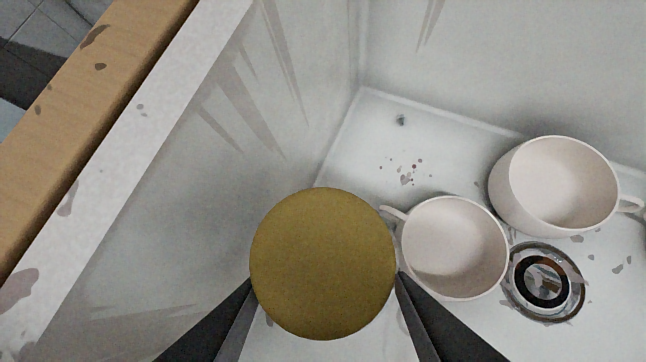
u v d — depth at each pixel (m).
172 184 0.130
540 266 0.302
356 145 0.371
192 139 0.131
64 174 0.113
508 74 0.280
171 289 0.159
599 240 0.306
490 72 0.287
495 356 0.087
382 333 0.303
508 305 0.297
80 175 0.115
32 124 0.120
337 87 0.305
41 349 0.100
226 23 0.131
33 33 0.840
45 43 0.873
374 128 0.376
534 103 0.298
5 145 0.119
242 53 0.141
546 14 0.218
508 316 0.294
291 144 0.244
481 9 0.235
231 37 0.130
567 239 0.310
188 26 0.133
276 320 0.122
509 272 0.306
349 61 0.310
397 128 0.372
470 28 0.254
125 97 0.124
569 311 0.289
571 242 0.309
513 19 0.231
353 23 0.277
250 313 0.128
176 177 0.130
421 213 0.325
